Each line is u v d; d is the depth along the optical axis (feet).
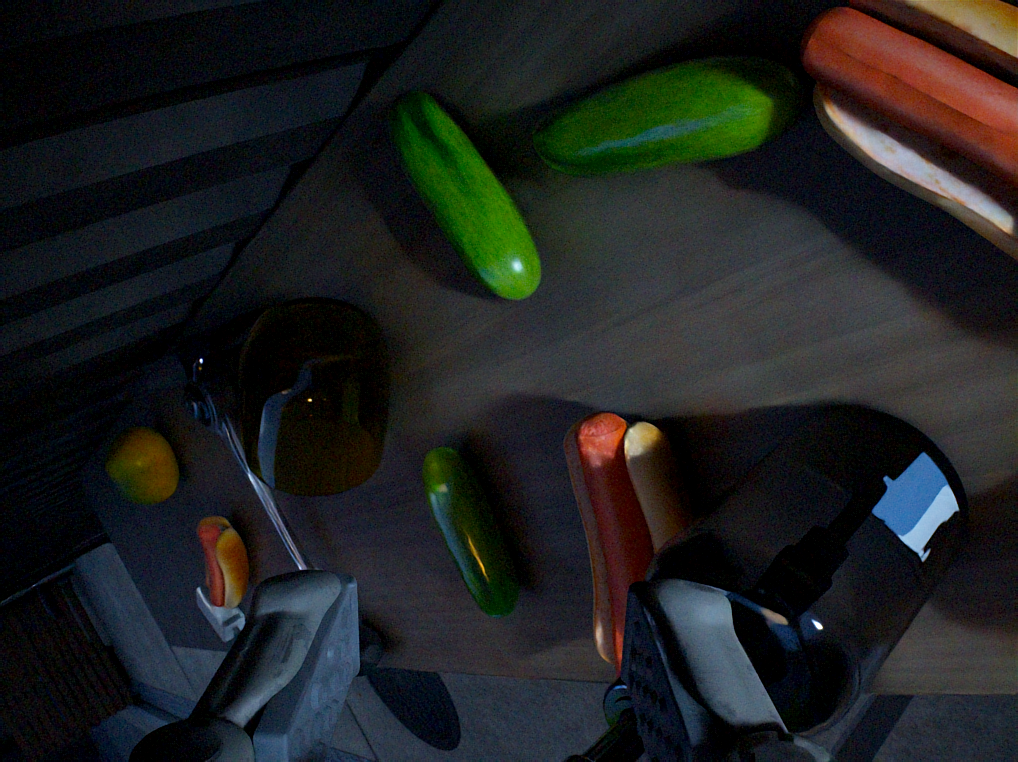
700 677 0.298
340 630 0.348
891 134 0.637
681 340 1.001
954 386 0.775
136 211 1.419
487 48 1.033
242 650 0.312
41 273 1.335
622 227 0.996
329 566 2.119
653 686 0.322
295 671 0.299
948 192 0.615
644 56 0.877
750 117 0.722
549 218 1.077
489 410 1.341
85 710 30.462
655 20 0.849
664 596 0.354
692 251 0.937
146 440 2.623
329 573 0.368
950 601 0.867
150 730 34.969
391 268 1.380
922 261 0.751
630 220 0.983
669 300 0.990
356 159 1.328
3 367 1.680
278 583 0.357
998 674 0.854
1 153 0.979
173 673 23.537
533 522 1.379
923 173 0.625
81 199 1.105
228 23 0.873
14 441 2.538
